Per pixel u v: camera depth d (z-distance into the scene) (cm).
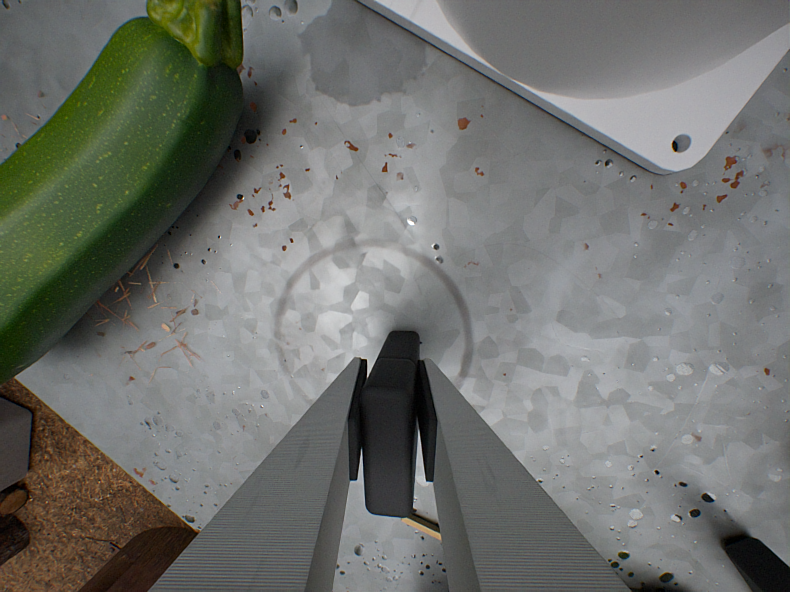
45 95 12.0
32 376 15.2
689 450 11.4
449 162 10.5
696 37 6.3
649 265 10.3
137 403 14.6
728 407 10.9
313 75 10.5
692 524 12.0
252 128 11.2
